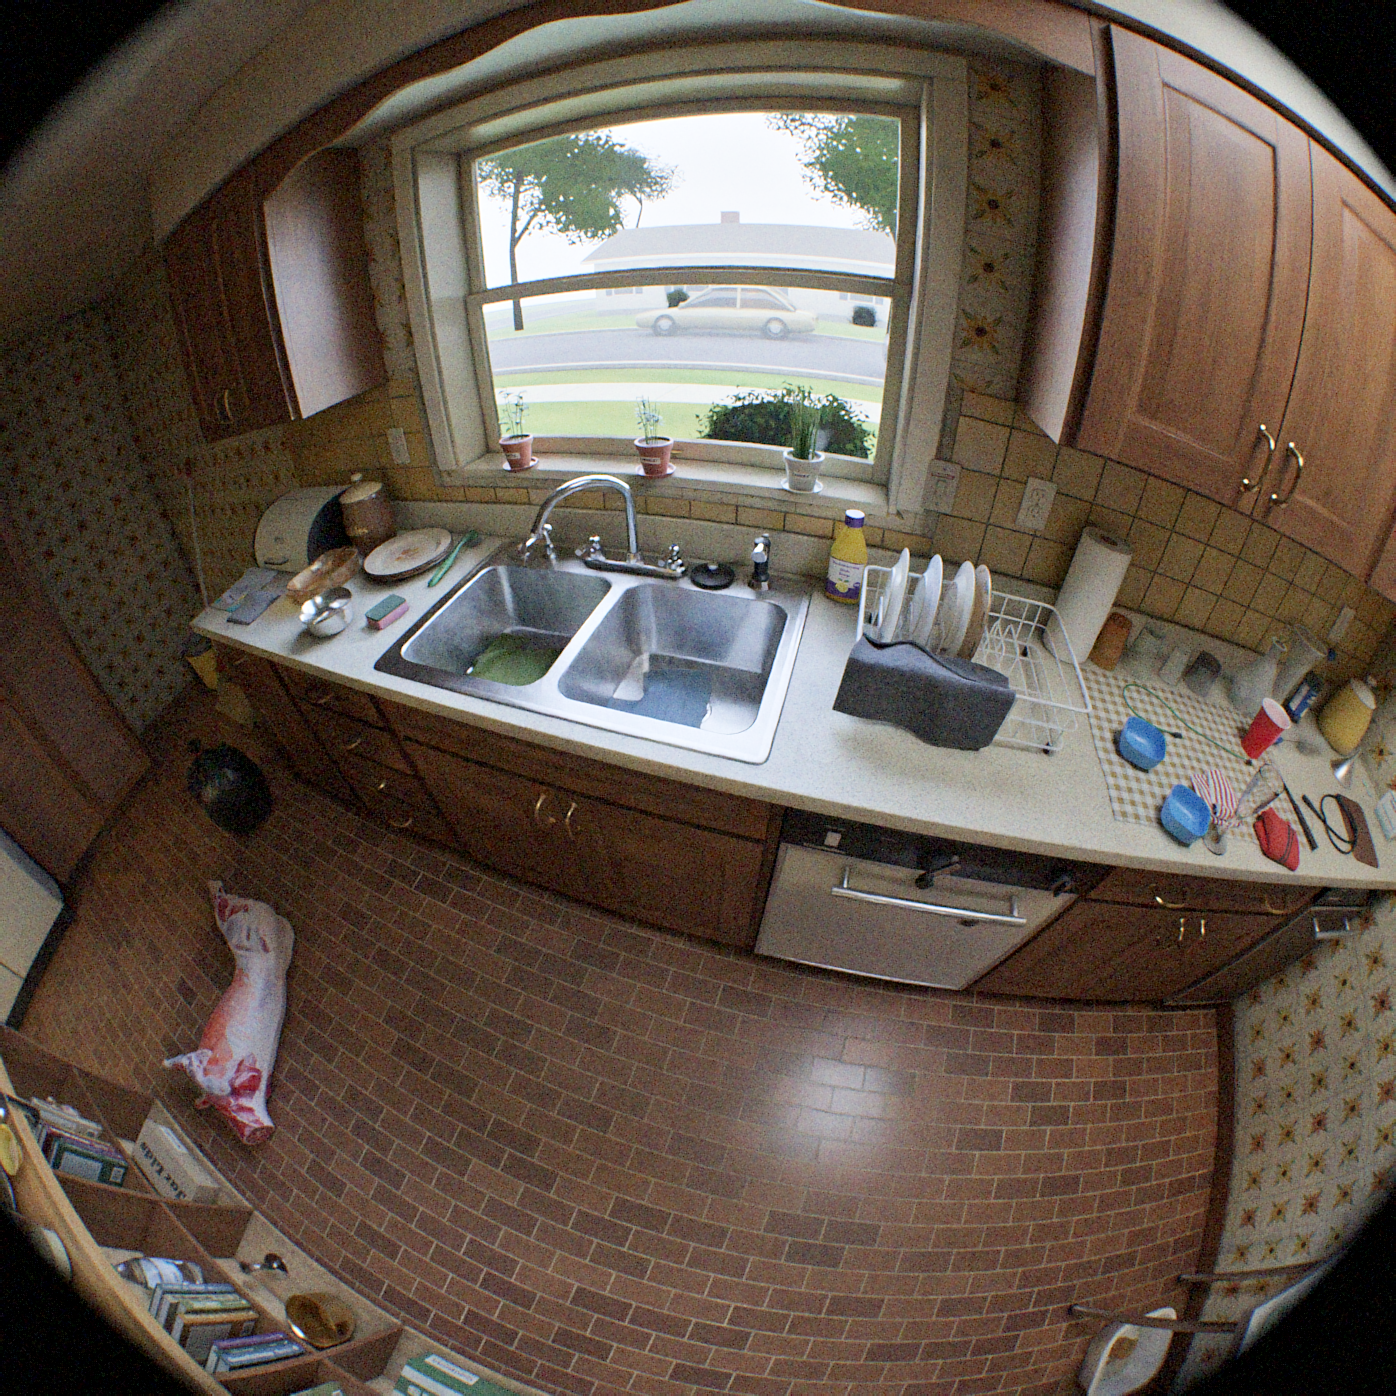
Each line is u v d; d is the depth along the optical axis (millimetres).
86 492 1420
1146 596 940
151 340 1194
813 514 1137
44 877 1065
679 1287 720
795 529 1166
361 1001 1264
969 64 376
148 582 1990
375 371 1120
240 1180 700
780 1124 1067
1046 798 742
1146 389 481
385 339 1089
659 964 1428
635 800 995
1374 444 274
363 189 775
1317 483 391
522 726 888
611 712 906
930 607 854
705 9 358
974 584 818
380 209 819
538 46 441
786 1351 547
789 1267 753
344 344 987
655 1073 1186
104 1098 524
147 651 2064
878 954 1151
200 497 1794
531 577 1296
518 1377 445
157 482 1846
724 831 994
